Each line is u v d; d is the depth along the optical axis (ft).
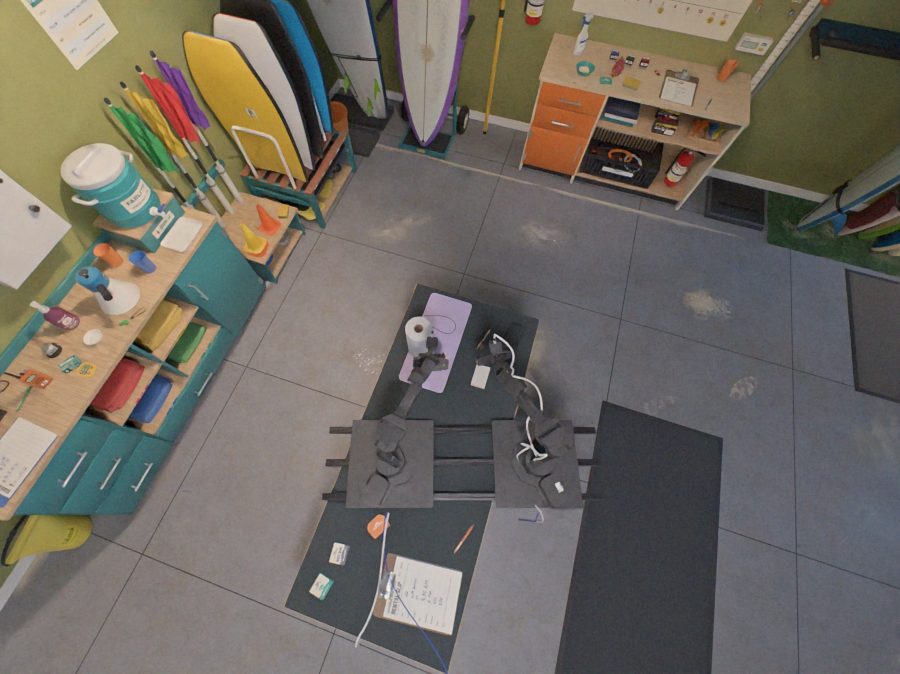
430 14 9.478
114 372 7.247
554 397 9.441
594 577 7.976
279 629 7.592
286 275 10.686
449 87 10.800
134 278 7.230
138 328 6.864
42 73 5.879
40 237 6.023
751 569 8.074
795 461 8.921
